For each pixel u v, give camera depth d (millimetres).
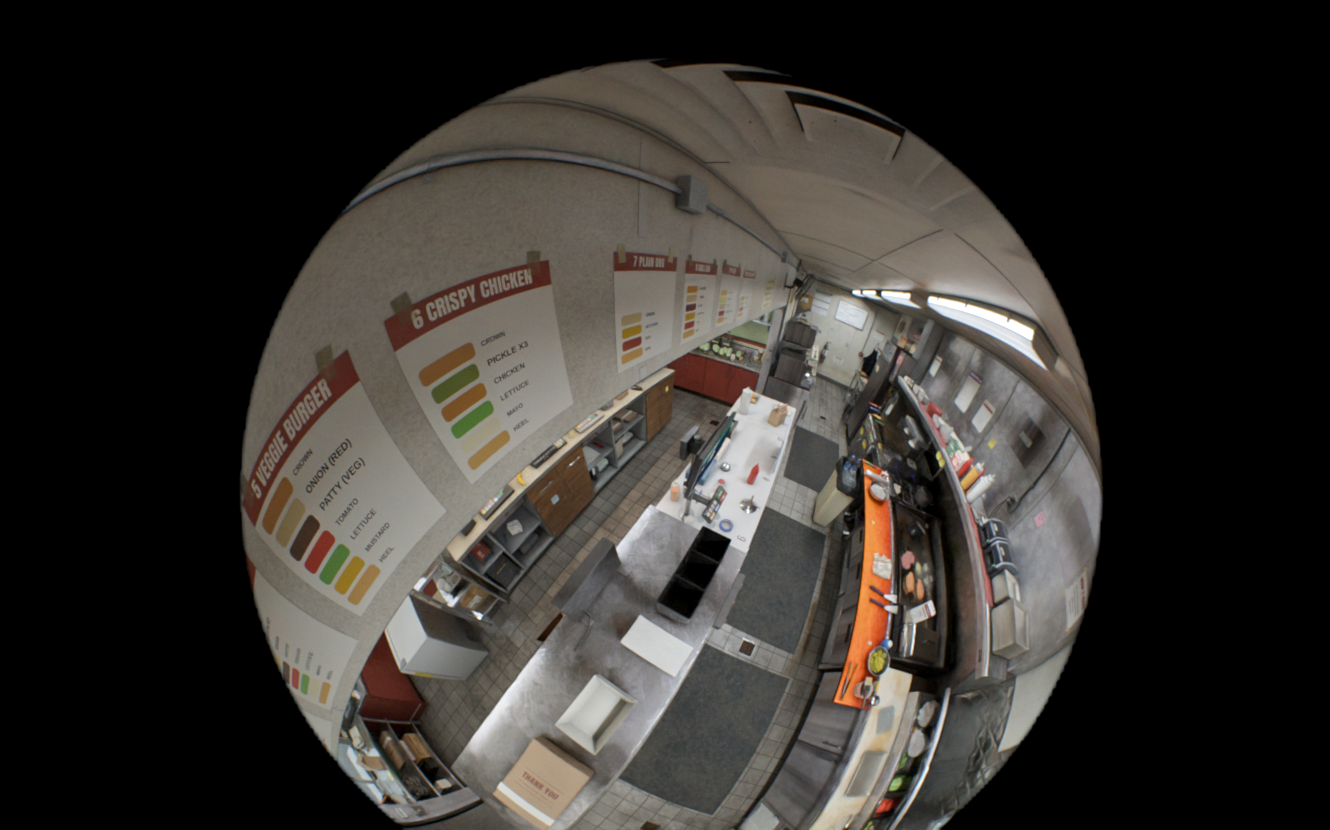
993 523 591
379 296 83
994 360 678
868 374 4839
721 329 1024
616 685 544
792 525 2722
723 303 902
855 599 1630
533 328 316
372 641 164
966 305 361
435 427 244
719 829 703
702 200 369
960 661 648
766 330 3469
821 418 4323
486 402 309
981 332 541
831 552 2496
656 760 1221
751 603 2151
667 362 757
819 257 1453
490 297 222
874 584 1340
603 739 394
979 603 511
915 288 807
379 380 139
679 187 307
